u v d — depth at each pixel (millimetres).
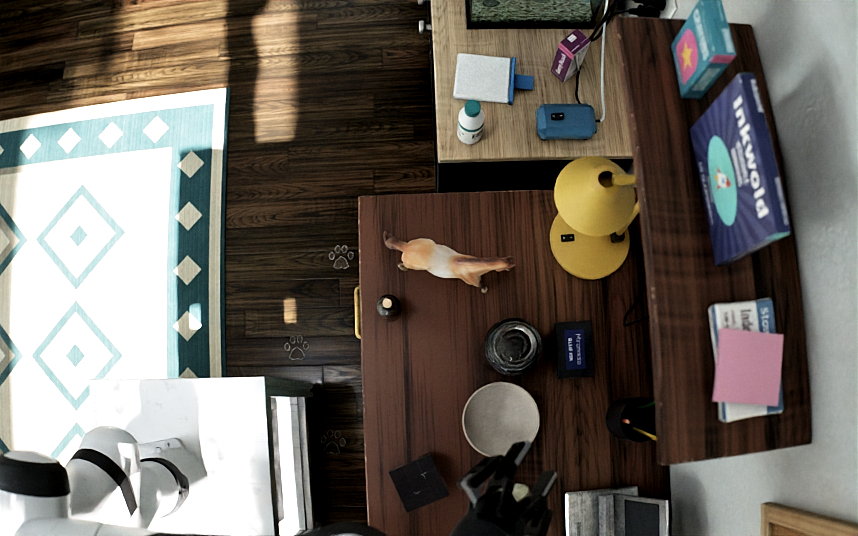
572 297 1227
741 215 630
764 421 673
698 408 677
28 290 1990
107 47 2172
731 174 643
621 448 1170
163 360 1945
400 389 1195
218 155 2076
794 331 693
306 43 2158
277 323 1971
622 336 1211
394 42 2155
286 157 2076
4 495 634
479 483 728
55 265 2007
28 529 583
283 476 1733
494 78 1287
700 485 1012
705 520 980
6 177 2073
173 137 2091
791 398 677
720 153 663
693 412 676
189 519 1299
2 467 644
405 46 2152
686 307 700
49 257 2012
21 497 638
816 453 659
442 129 1283
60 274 2001
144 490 1082
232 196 2052
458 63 1295
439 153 1274
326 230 2028
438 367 1203
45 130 2106
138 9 2202
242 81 2132
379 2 2188
